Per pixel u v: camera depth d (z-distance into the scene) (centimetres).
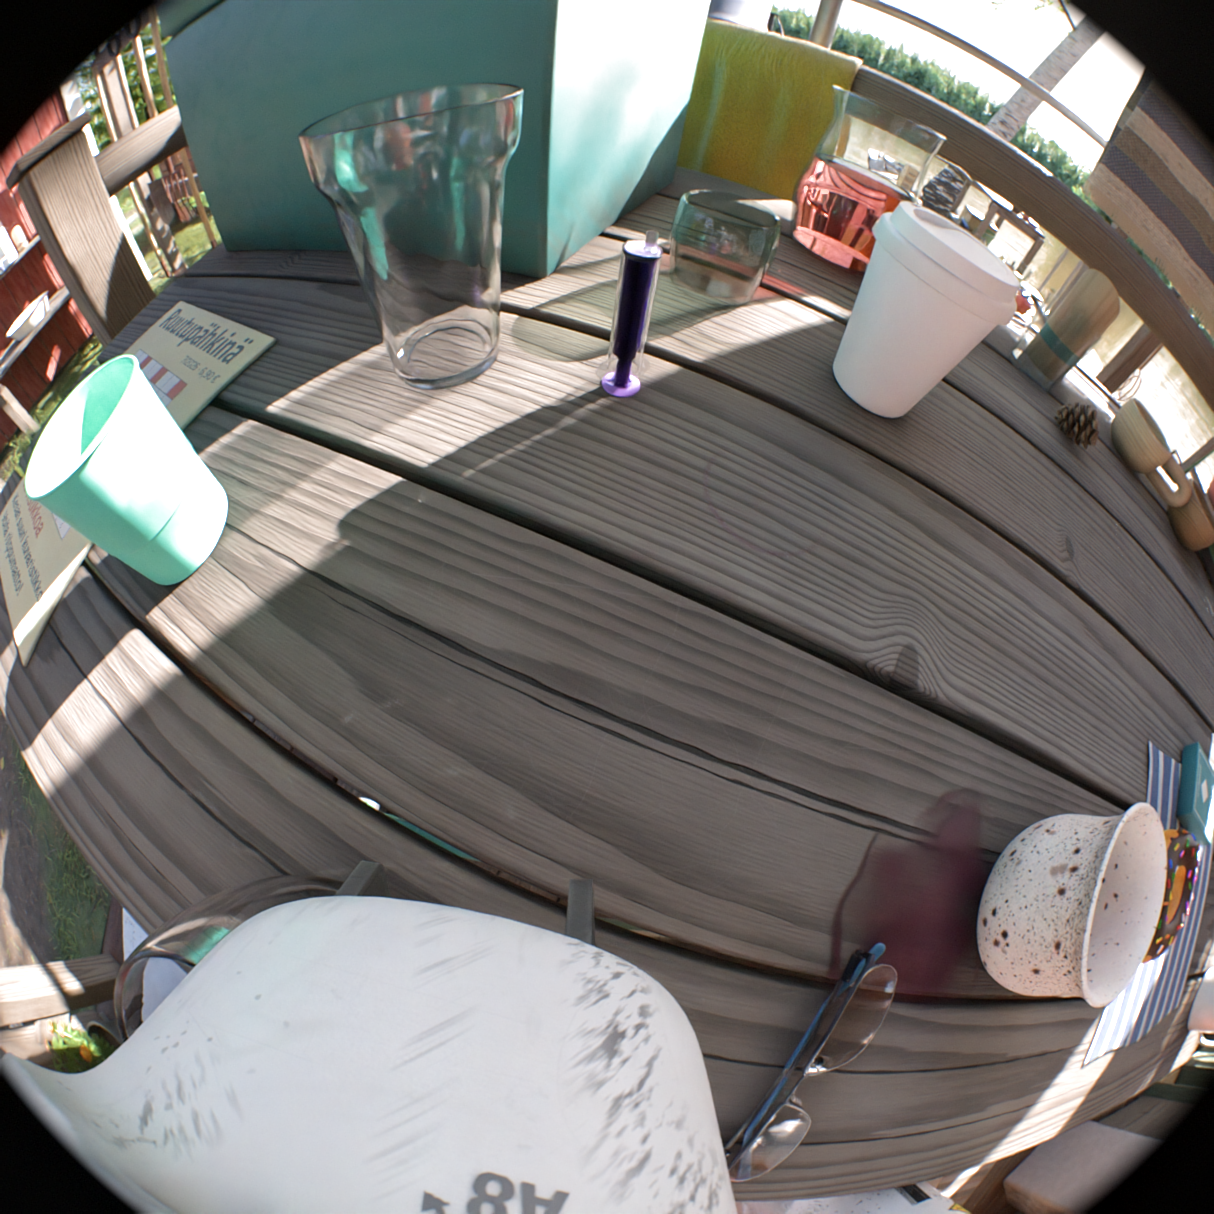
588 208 27.3
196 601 18.1
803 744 18.7
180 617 17.7
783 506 22.8
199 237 166.3
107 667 16.1
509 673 18.7
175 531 16.1
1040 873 12.7
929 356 20.3
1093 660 22.1
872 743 18.9
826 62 24.9
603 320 26.9
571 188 23.7
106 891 61.1
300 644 18.1
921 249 15.7
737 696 19.2
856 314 22.5
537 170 20.3
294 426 22.6
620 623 19.8
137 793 14.4
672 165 35.5
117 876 12.5
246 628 18.0
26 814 59.3
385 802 16.4
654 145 29.4
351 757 16.8
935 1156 10.0
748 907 16.1
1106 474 30.7
